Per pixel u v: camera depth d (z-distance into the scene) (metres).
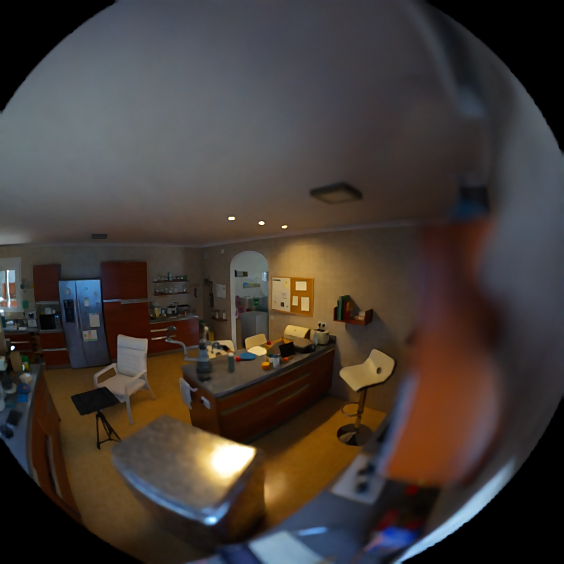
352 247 2.932
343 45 0.328
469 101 0.284
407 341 0.990
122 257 4.437
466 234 0.345
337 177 1.304
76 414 1.859
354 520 0.502
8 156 0.355
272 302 4.036
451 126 0.544
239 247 4.698
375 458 0.840
